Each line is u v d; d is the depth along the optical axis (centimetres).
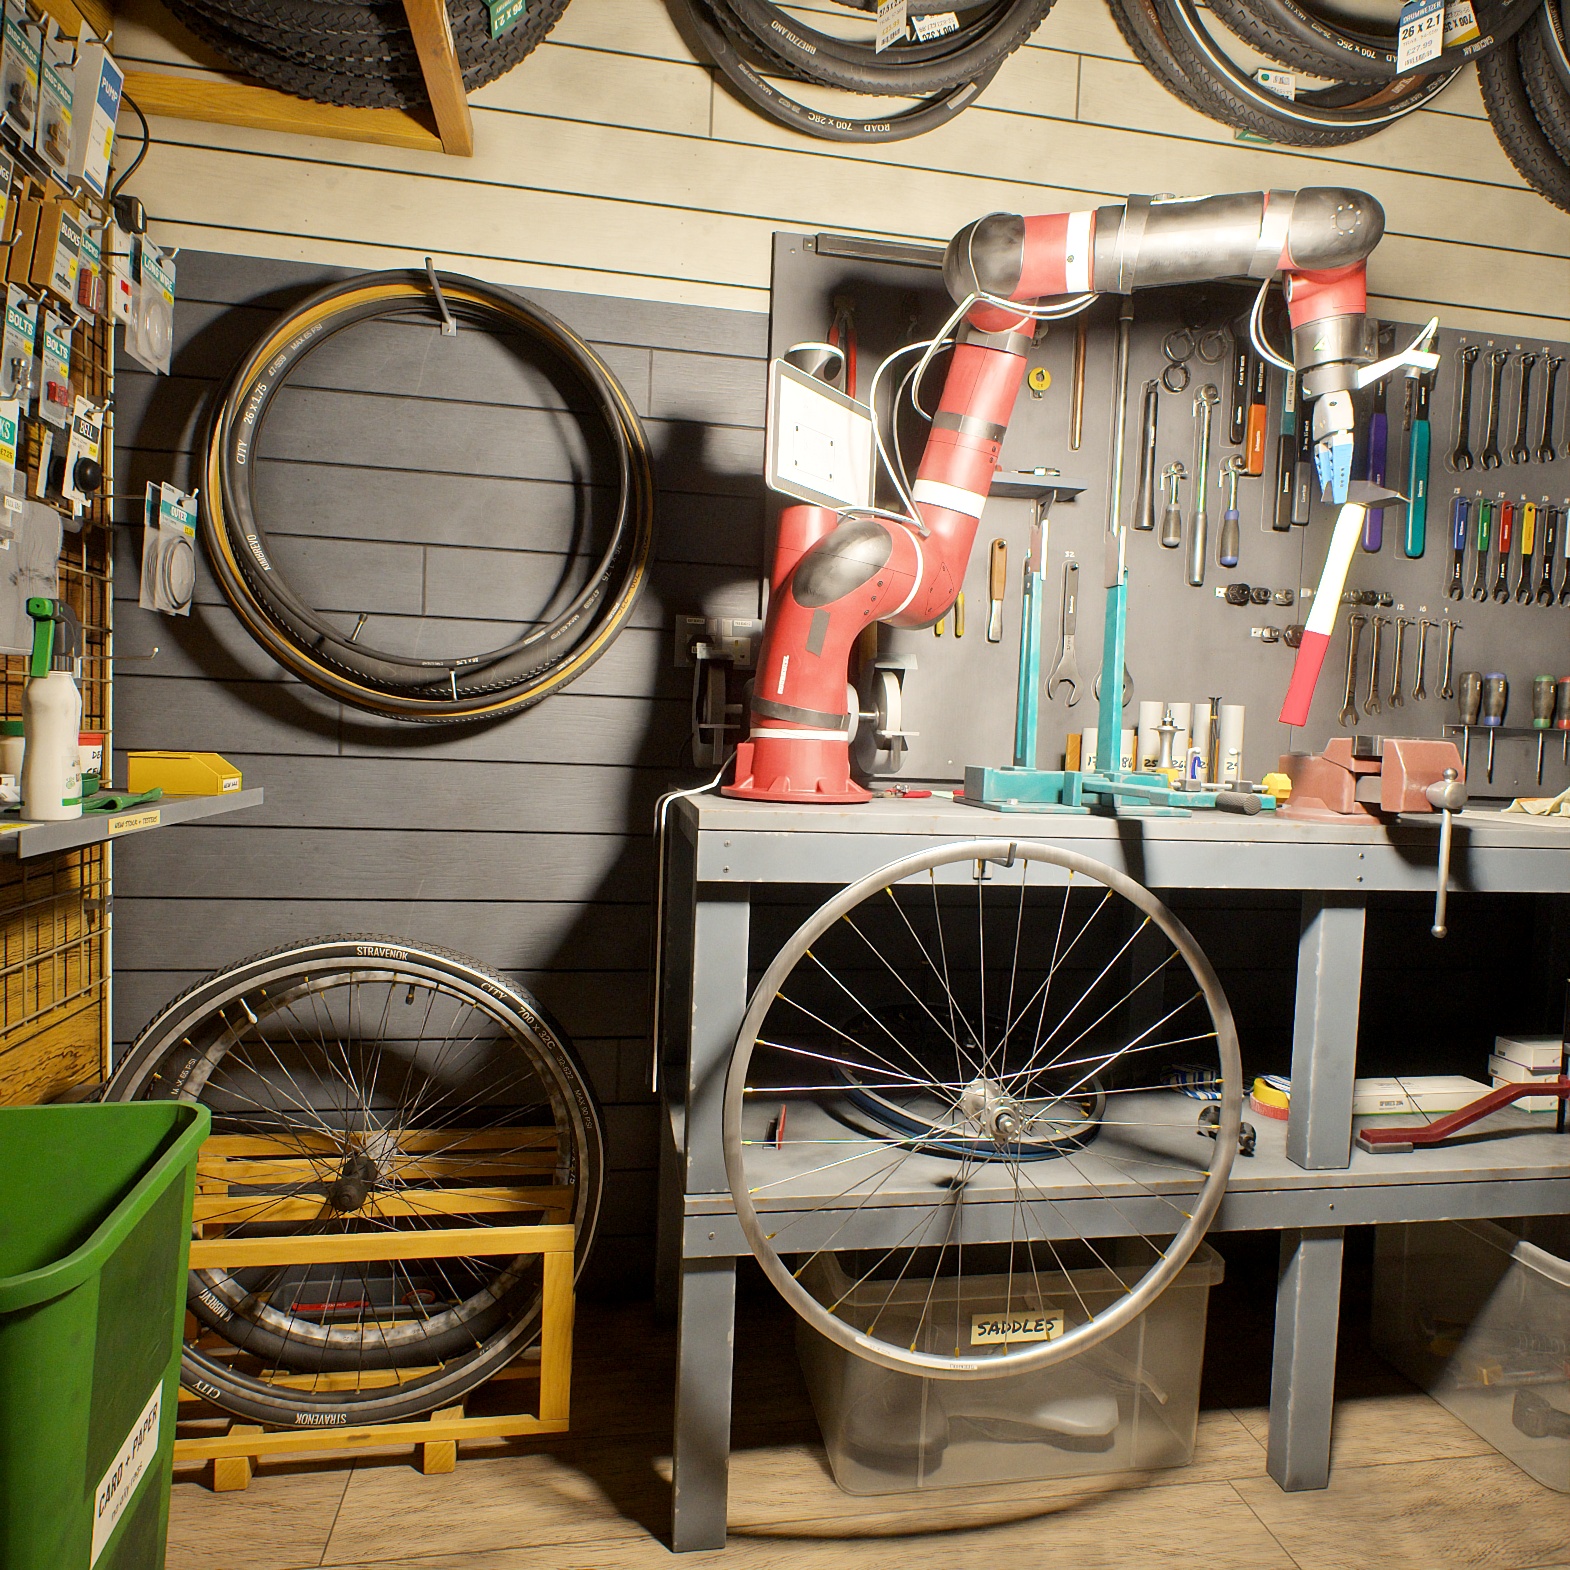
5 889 136.1
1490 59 187.3
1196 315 188.8
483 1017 175.6
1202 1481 143.1
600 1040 179.3
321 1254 134.7
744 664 175.9
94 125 126.4
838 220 178.6
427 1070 174.6
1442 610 200.9
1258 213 115.8
